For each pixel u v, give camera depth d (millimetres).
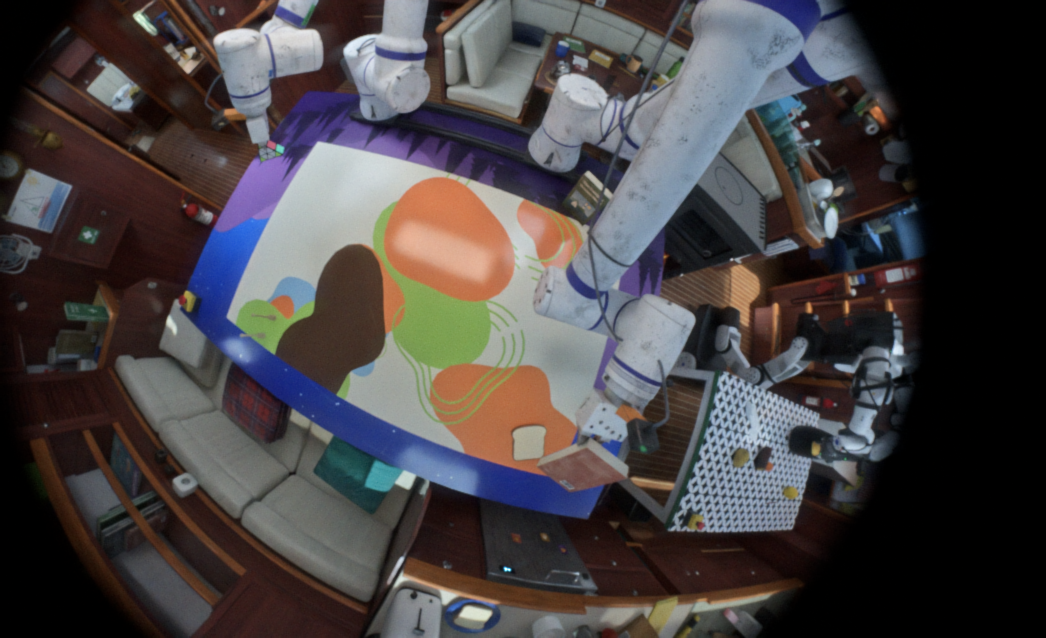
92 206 552
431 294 707
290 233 766
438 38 1103
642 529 897
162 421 615
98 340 624
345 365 660
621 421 313
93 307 600
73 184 469
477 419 621
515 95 1448
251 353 667
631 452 1269
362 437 610
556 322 681
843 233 957
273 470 813
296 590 399
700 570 515
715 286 1538
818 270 1205
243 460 751
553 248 734
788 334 1073
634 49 1470
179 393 817
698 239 932
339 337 680
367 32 2002
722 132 143
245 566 386
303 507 706
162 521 371
